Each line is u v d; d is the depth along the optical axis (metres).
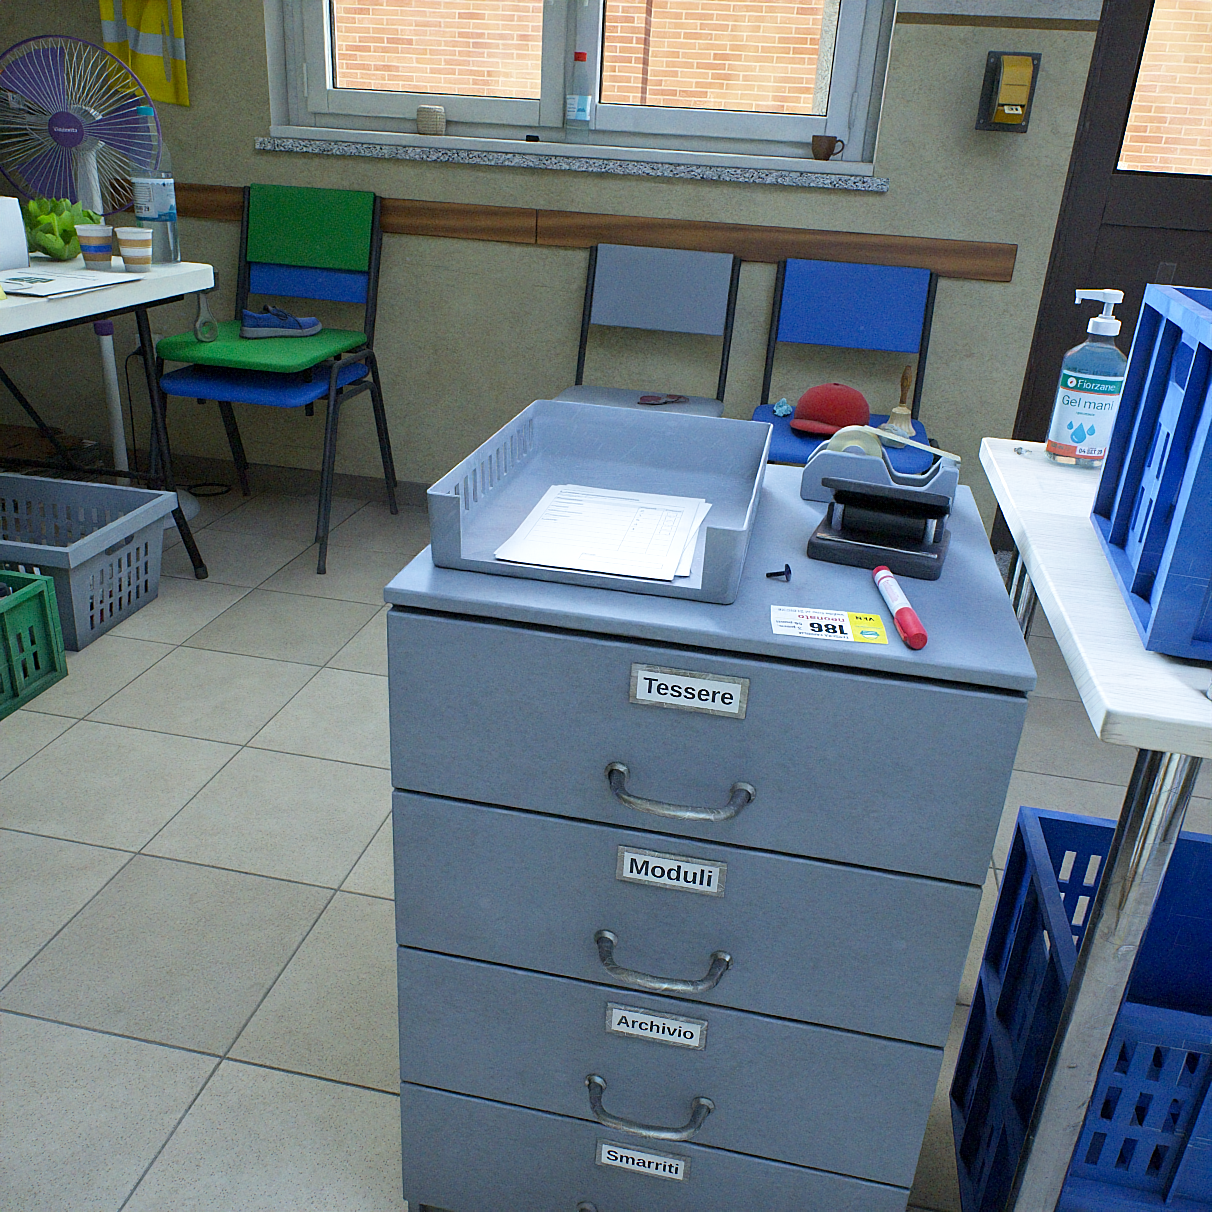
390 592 0.842
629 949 0.931
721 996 0.931
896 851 0.841
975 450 2.882
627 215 2.820
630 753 0.855
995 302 2.732
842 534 0.967
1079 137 2.713
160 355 2.649
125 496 2.506
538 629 0.834
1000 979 1.208
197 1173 1.191
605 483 1.106
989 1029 1.230
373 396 2.931
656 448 1.157
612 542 0.943
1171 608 0.730
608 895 0.913
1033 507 1.059
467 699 0.866
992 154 2.607
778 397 2.931
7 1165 1.187
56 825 1.744
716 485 1.121
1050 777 2.047
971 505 1.120
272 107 2.916
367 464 3.252
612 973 0.893
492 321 3.008
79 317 2.116
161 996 1.424
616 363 2.984
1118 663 0.742
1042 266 2.679
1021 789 2.003
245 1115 1.263
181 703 2.119
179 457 3.360
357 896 1.627
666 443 1.153
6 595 2.086
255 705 2.128
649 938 0.922
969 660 0.780
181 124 2.969
